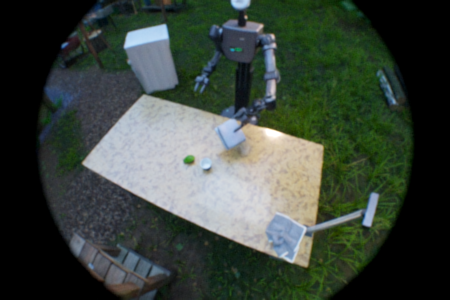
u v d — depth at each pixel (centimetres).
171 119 142.0
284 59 339.6
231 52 130.9
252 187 106.8
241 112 102.3
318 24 464.1
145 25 489.6
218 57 149.6
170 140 129.4
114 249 118.6
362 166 195.0
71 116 262.3
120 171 114.6
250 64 154.1
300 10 560.5
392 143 204.2
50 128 248.6
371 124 235.1
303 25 465.0
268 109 97.3
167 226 165.6
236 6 101.3
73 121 254.9
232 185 107.8
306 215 95.8
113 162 118.9
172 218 170.2
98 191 186.1
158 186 108.2
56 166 205.5
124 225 165.1
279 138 128.4
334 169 195.4
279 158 118.4
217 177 111.2
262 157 119.2
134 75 322.4
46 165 206.1
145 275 116.6
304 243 87.0
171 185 108.5
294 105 262.0
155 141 129.1
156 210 174.9
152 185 108.6
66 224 161.1
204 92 277.8
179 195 104.7
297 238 88.3
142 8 567.0
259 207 99.6
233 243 155.9
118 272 79.1
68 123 251.5
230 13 522.3
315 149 122.0
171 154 122.1
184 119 141.7
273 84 104.9
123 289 62.9
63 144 227.5
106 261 81.9
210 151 122.9
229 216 97.0
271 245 87.4
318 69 322.3
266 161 117.3
